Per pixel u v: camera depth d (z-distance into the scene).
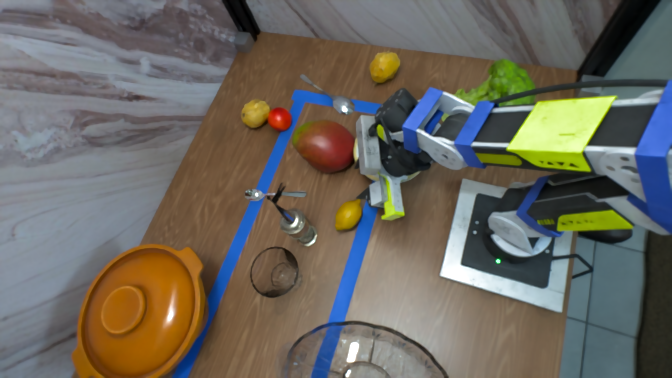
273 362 0.685
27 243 0.610
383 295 0.691
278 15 0.941
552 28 0.714
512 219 0.521
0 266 0.580
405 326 0.663
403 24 0.830
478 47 0.819
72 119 0.631
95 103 0.663
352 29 0.899
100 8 0.630
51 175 0.620
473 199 0.711
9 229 0.579
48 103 0.589
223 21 0.929
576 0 0.648
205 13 0.864
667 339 1.295
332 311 0.698
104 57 0.658
